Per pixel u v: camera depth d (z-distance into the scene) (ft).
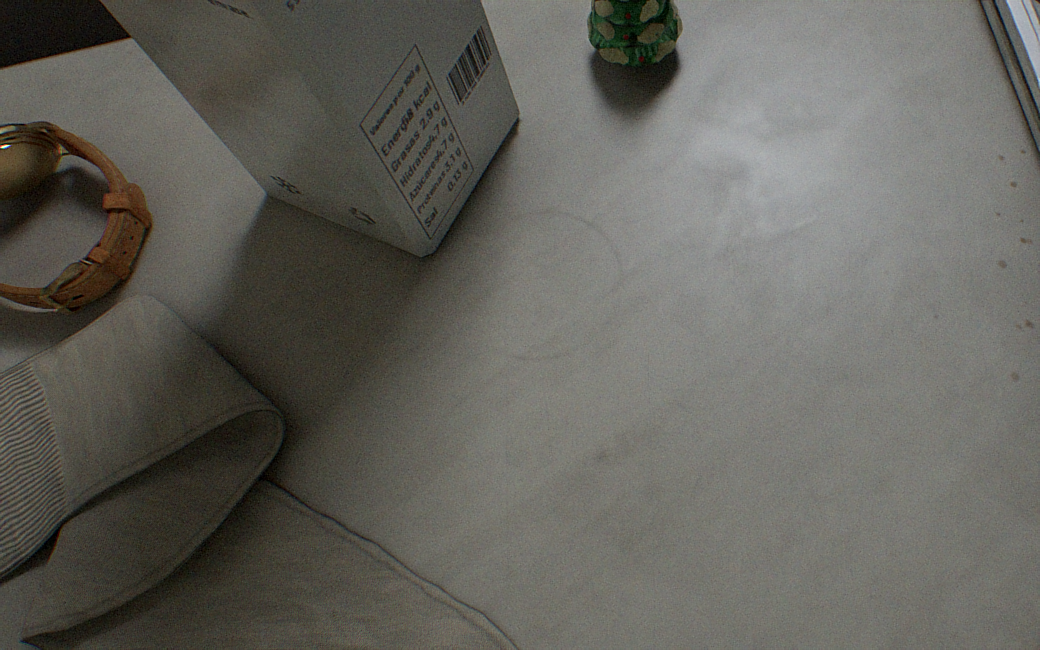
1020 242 1.216
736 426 1.117
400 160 1.042
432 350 1.150
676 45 1.333
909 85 1.310
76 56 1.315
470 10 1.064
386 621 1.020
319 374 1.136
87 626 1.014
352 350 1.149
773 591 1.043
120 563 1.011
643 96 1.298
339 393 1.127
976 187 1.247
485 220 1.221
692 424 1.117
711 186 1.244
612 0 1.203
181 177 1.241
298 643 1.010
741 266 1.199
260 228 1.213
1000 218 1.230
